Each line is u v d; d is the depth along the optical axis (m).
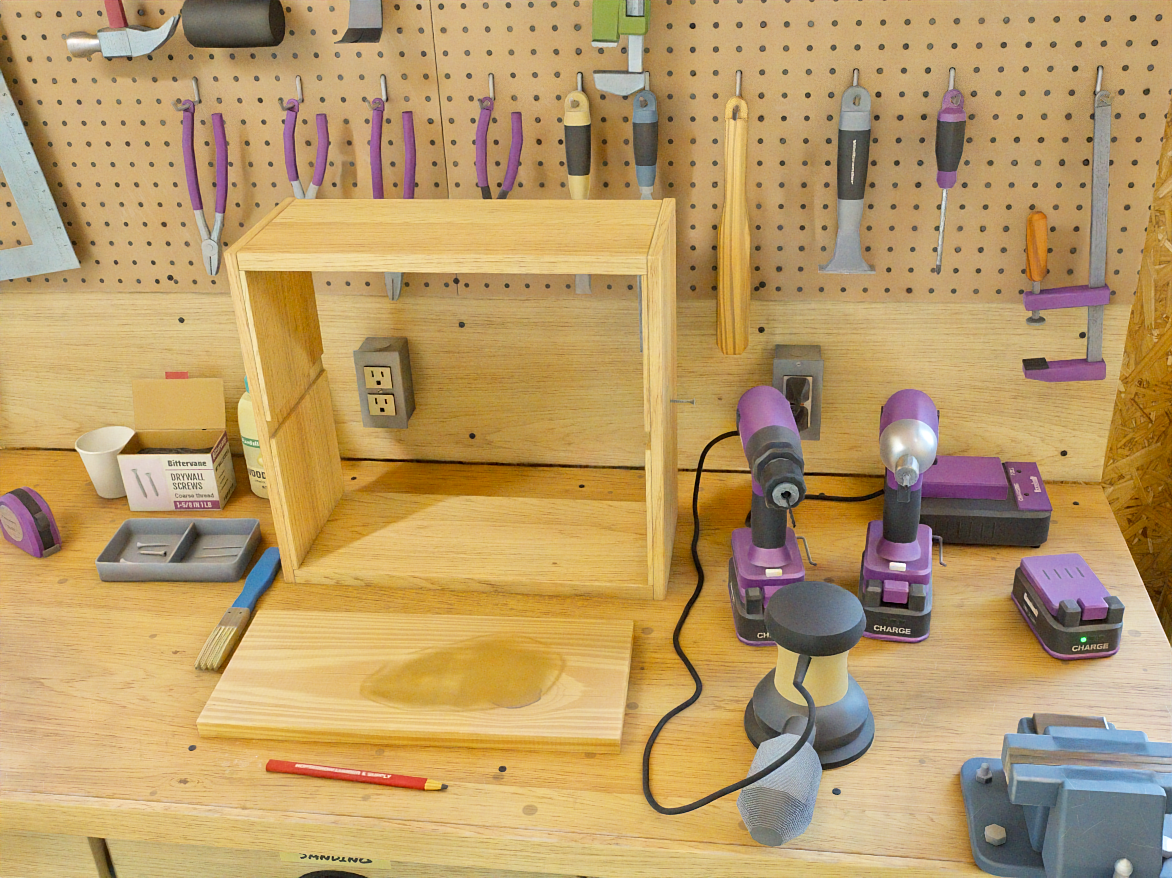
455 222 1.319
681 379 1.586
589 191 1.480
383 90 1.452
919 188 1.425
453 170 1.491
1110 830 0.946
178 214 1.568
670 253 1.318
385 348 1.584
